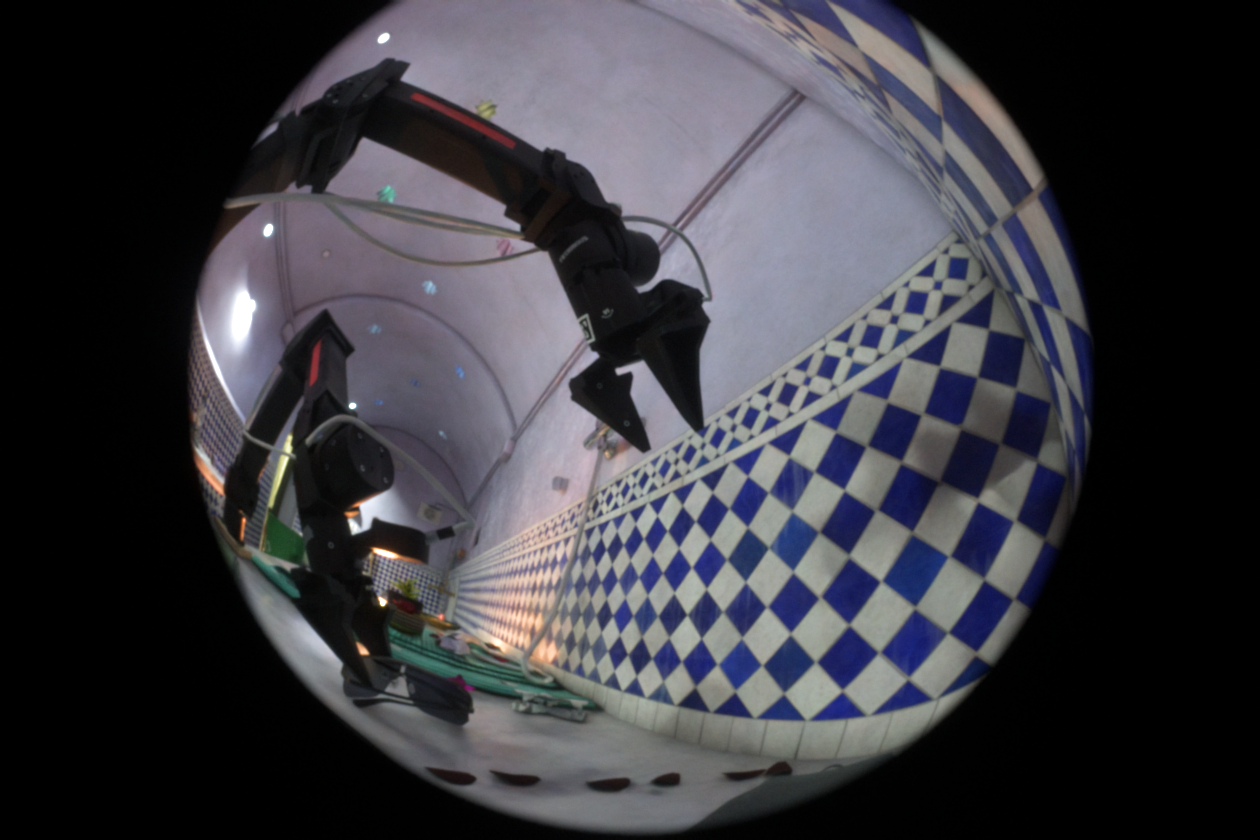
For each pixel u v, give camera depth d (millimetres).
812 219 685
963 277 286
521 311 2545
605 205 340
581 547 860
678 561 535
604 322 312
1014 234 97
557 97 1580
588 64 1410
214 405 1055
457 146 259
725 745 266
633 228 1702
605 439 1010
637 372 1195
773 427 493
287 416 385
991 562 162
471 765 123
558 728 314
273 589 251
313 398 283
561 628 758
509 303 2590
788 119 978
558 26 1250
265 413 342
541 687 547
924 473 271
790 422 467
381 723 117
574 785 140
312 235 1818
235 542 217
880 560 271
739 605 393
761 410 530
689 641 425
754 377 668
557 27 1255
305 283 2094
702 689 356
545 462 1770
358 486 230
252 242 1147
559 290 2216
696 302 275
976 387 245
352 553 221
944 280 312
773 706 264
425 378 3801
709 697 339
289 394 386
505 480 2675
